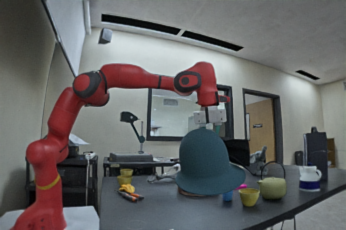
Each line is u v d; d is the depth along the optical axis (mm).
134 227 559
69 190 1265
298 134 3563
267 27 2161
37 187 578
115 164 1489
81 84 603
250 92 3162
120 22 2177
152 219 637
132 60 2371
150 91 2395
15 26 1012
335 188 828
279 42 2496
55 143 649
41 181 576
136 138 2247
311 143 1116
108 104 2173
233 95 2948
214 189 514
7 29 938
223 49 2886
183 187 566
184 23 2222
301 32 2136
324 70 3302
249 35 2410
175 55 2635
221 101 683
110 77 679
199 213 702
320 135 1089
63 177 1322
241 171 596
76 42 1628
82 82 604
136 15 2043
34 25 1285
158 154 2325
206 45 2779
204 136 576
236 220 611
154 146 2320
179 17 2098
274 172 1530
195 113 706
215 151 551
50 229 549
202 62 684
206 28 2318
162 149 2355
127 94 2283
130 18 2106
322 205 2408
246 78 3131
